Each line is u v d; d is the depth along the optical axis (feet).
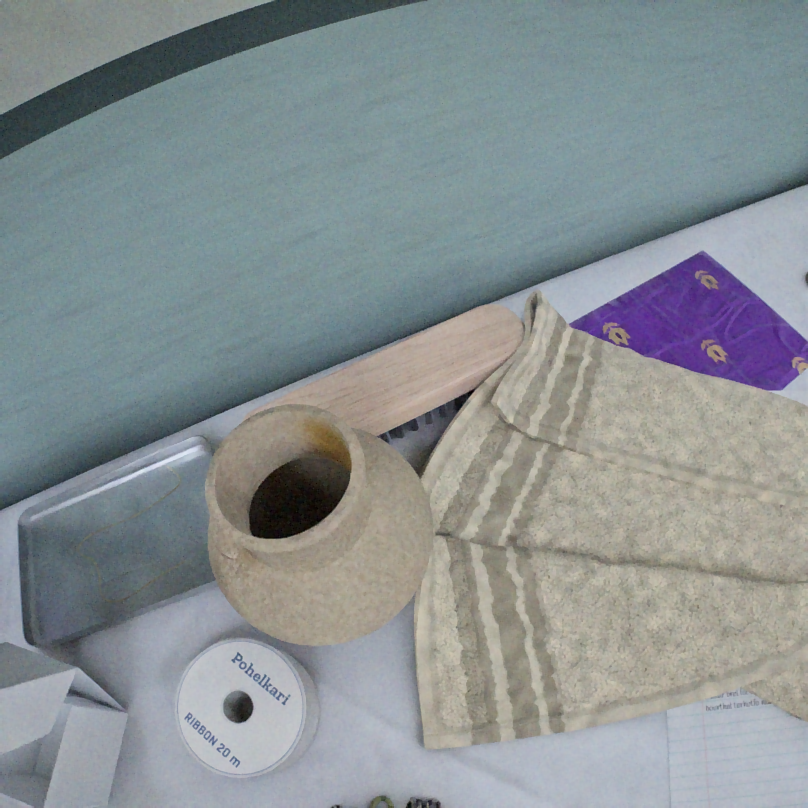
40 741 0.896
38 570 1.126
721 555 0.938
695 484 1.021
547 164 1.158
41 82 0.645
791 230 1.420
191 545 1.121
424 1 0.778
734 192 1.496
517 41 0.891
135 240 0.923
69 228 0.845
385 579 0.741
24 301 0.906
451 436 1.113
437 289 1.346
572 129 1.102
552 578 0.939
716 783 0.724
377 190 1.054
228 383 1.311
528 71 0.951
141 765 0.870
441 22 0.818
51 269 0.886
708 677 0.782
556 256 1.421
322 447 0.804
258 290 1.132
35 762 0.873
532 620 0.931
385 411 1.091
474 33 0.853
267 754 0.792
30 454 1.205
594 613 0.902
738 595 0.827
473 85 0.940
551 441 1.124
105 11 0.612
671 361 1.219
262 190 0.955
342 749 0.864
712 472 1.023
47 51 0.616
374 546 0.746
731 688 0.761
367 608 0.732
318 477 1.026
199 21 0.681
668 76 1.061
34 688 0.701
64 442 1.227
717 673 0.779
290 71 0.800
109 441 1.292
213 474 0.711
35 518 1.205
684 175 1.351
